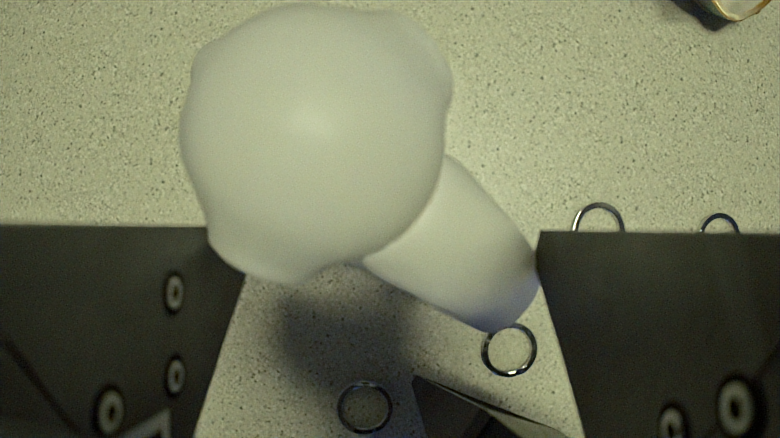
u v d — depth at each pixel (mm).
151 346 76
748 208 256
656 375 66
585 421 91
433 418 182
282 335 257
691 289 58
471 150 256
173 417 83
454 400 174
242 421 258
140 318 73
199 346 97
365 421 258
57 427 51
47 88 256
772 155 256
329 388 258
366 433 253
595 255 91
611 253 84
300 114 78
